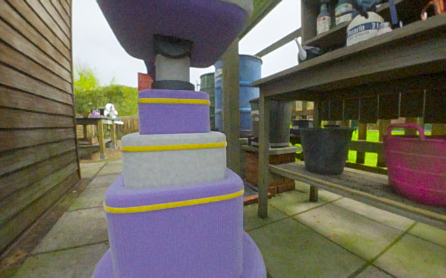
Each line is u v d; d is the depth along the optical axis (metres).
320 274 0.641
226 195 0.410
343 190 0.677
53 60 1.334
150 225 0.361
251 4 0.371
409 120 1.155
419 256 0.676
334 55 0.580
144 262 0.363
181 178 0.412
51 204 1.222
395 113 0.880
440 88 0.687
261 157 1.048
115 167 2.448
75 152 1.758
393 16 0.598
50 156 1.230
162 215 0.367
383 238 0.823
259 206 1.089
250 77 1.870
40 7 1.099
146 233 0.360
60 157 1.411
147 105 0.412
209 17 0.361
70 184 1.561
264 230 0.950
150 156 0.386
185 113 0.440
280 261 0.720
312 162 0.933
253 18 2.492
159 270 0.375
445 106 0.701
